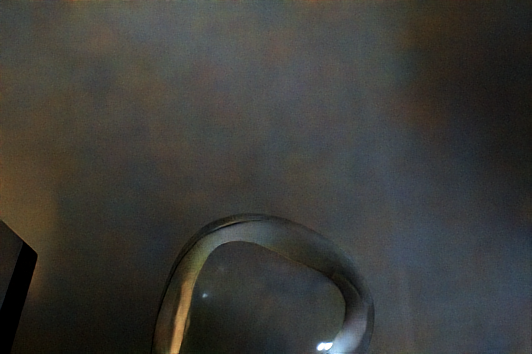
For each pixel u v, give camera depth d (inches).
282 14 3.44
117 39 3.30
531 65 3.77
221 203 3.58
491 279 4.02
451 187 3.83
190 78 3.41
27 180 3.35
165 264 3.59
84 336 3.58
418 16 3.58
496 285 4.03
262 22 3.42
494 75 3.74
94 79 3.32
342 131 3.63
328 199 3.70
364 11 3.52
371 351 3.95
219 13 3.37
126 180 3.45
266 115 3.53
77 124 3.35
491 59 3.72
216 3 3.36
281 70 3.50
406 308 3.94
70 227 3.45
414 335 3.99
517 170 3.90
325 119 3.60
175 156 3.48
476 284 4.00
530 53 3.76
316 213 3.70
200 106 3.45
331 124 3.61
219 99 3.46
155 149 3.45
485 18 3.66
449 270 3.94
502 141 3.84
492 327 4.09
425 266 3.90
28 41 3.21
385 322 3.93
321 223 3.72
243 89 3.48
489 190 3.88
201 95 3.44
